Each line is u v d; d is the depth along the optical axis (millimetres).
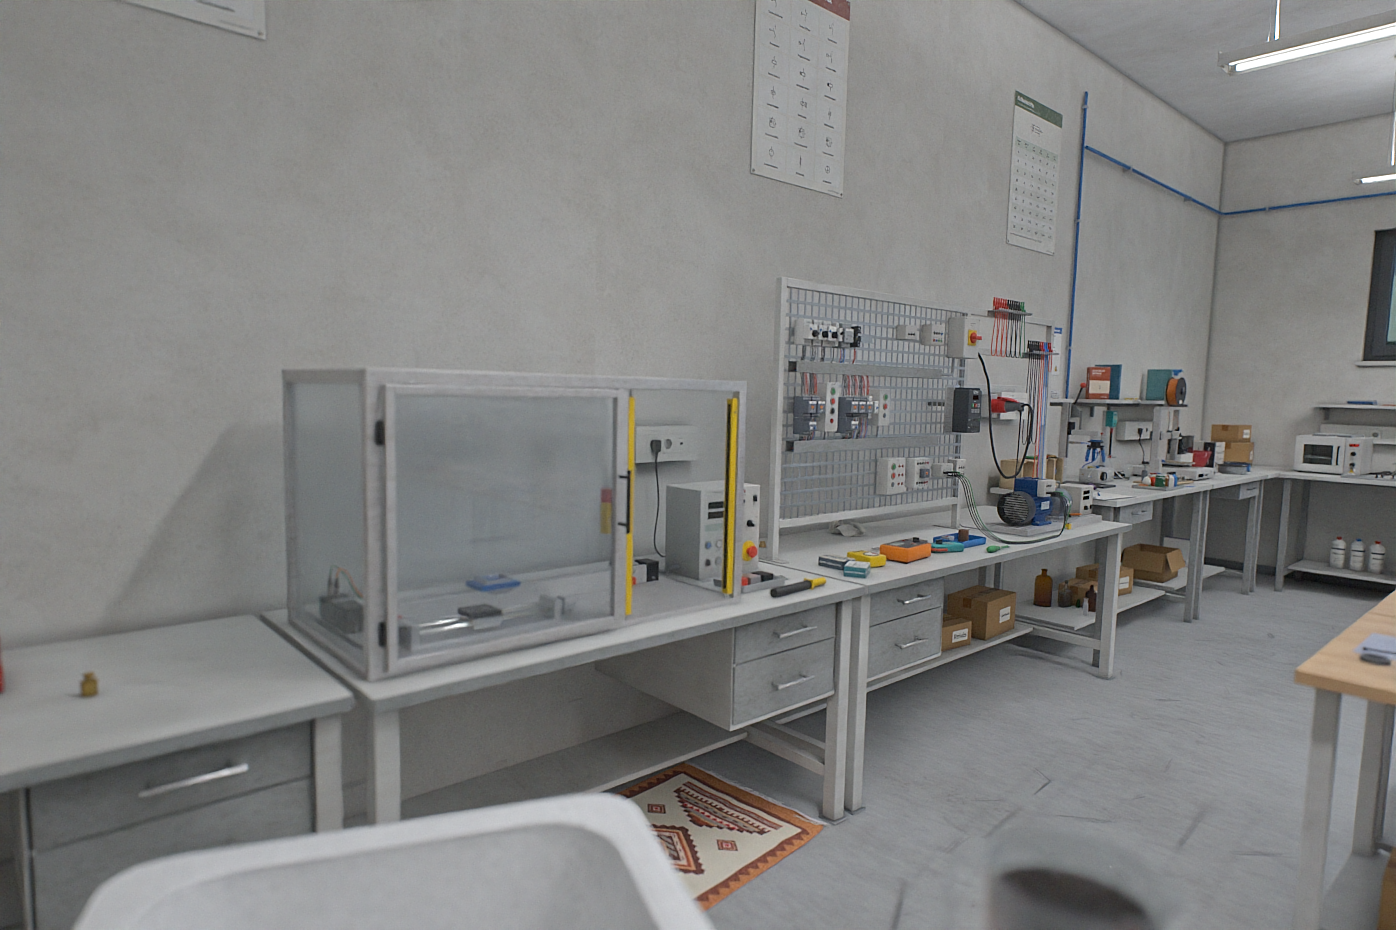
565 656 1925
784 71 3413
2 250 1836
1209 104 6089
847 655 2718
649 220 3022
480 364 2625
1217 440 6742
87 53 1906
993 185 4585
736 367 3381
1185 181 6474
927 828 2727
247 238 2157
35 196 1866
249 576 2229
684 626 2182
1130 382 6090
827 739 2751
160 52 1998
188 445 2107
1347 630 2063
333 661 1847
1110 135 5515
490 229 2609
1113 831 2734
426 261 2480
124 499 2026
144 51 1977
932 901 2334
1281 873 2511
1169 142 6194
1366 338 6402
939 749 3339
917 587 2990
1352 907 1985
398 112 2387
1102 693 4016
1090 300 5526
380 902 1180
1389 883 1851
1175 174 6326
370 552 1703
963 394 3654
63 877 1401
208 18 2053
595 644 2012
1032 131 4811
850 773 2812
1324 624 5366
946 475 3693
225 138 2104
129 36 1955
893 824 2748
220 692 1649
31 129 1851
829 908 2292
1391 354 6280
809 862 2514
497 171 2608
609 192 2895
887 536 3639
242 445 2190
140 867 1122
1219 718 3731
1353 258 6384
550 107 2713
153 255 2023
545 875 1255
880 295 3340
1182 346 6736
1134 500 4417
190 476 2116
